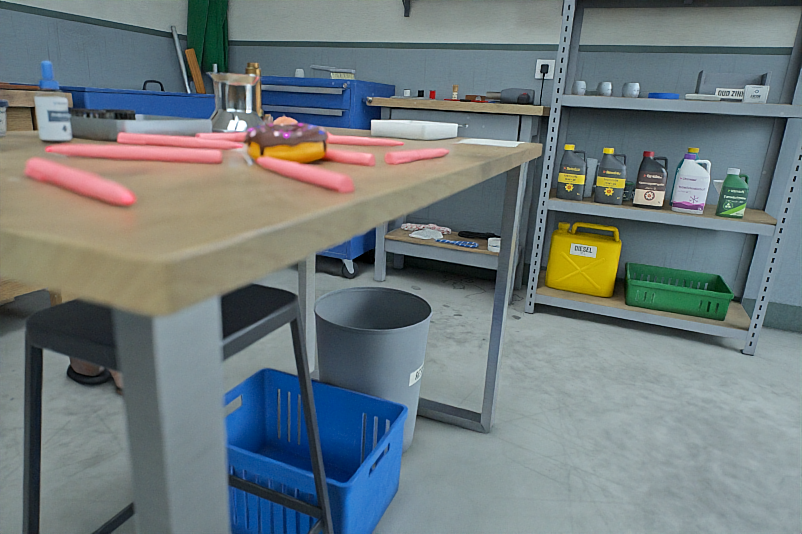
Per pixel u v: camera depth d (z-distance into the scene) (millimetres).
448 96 2684
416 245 2590
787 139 2195
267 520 1042
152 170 499
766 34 2137
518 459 1383
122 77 2624
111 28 2529
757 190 2279
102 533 841
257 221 319
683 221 2059
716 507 1251
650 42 2296
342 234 395
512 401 1658
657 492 1290
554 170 2574
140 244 258
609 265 2307
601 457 1410
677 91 2301
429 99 2423
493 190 2715
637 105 2021
